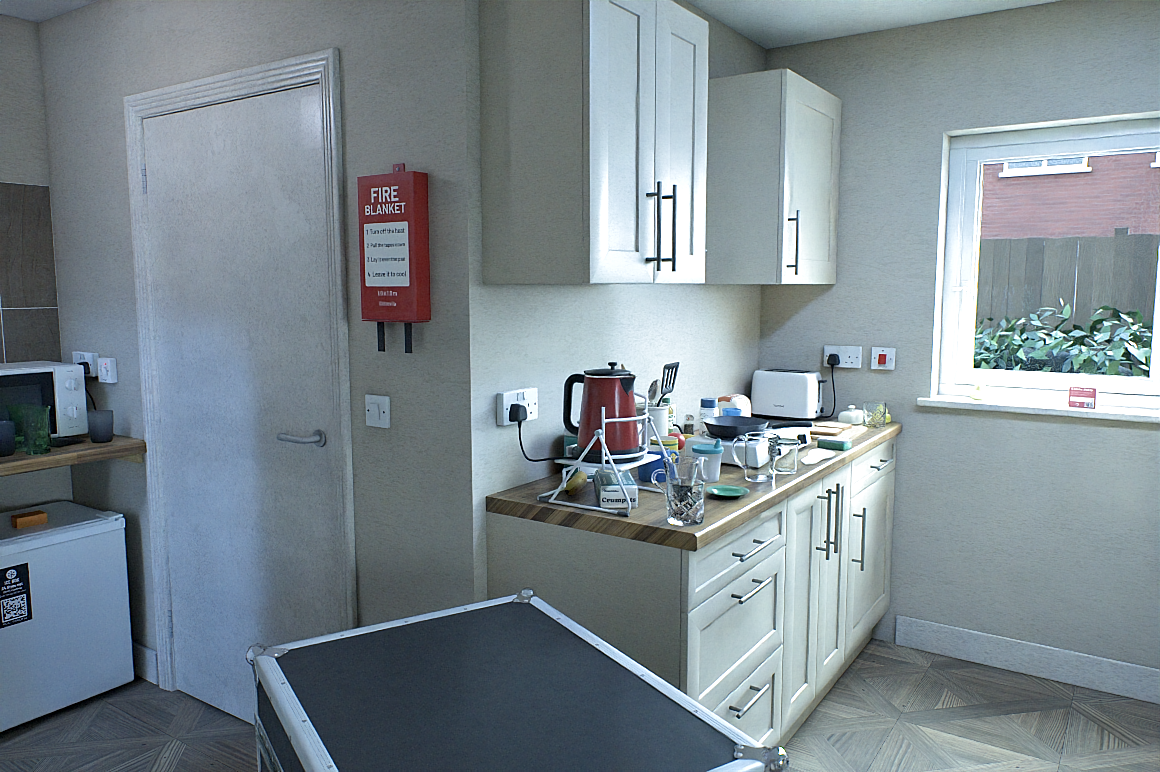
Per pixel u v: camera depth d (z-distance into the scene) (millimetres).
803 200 3061
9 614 2686
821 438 2799
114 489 3130
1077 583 3030
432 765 1234
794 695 2525
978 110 3063
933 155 3161
